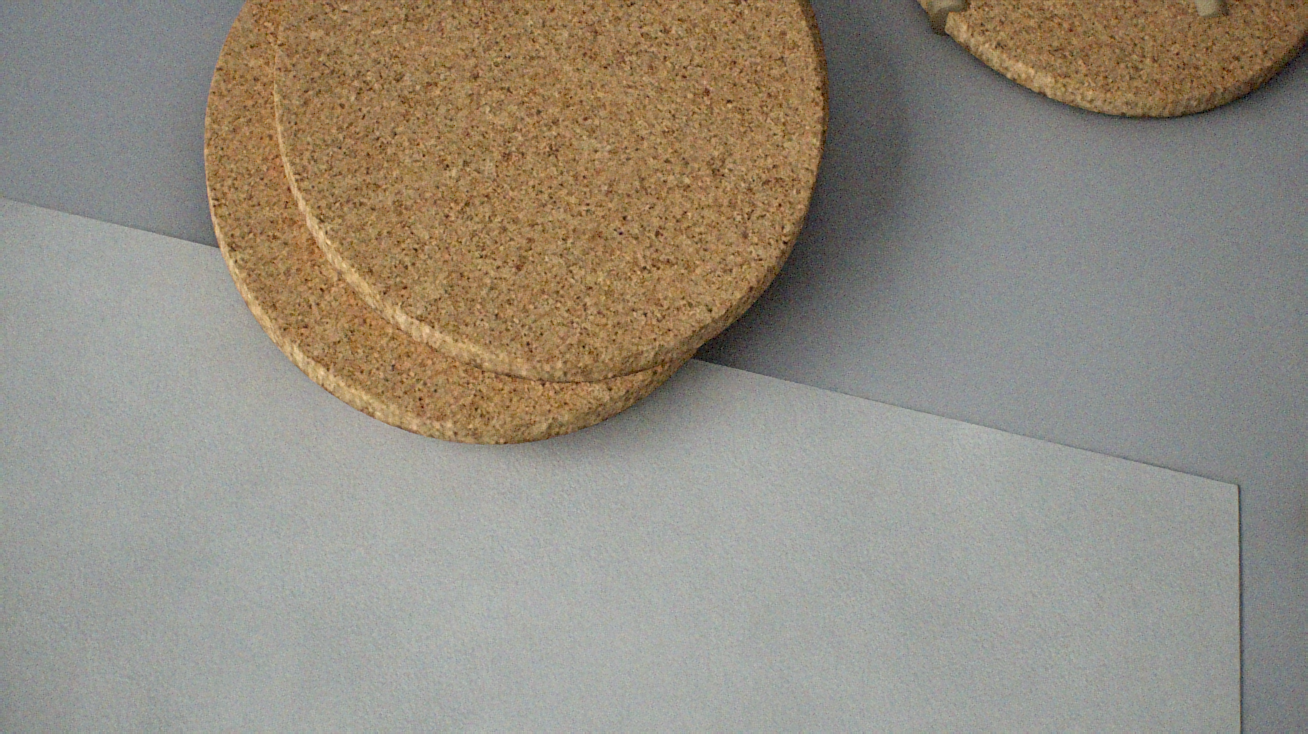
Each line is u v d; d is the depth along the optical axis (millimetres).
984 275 369
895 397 355
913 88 386
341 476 337
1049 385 360
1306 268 376
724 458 346
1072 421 357
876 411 353
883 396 355
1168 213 379
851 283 365
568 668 326
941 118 383
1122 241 375
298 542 331
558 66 364
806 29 373
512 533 336
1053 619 339
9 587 323
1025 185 378
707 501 342
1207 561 347
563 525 338
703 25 371
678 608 333
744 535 340
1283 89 395
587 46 366
